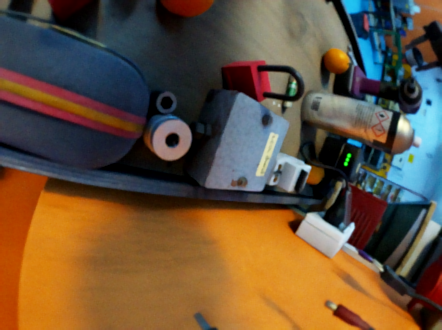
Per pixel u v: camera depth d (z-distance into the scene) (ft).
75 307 0.191
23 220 0.770
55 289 0.193
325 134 1.304
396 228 1.939
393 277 0.405
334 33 0.937
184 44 0.482
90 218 0.445
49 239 0.284
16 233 0.638
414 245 0.948
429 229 0.995
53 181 0.480
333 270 0.703
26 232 0.718
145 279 0.354
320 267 0.703
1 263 0.383
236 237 0.738
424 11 5.532
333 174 1.229
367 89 1.037
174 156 0.461
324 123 0.886
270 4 0.582
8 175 0.956
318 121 0.912
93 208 0.494
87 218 0.437
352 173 1.040
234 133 0.526
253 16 0.568
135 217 0.573
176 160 0.627
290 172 0.750
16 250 0.547
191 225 0.691
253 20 0.576
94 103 0.266
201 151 0.566
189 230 0.651
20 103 0.167
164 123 0.412
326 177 1.667
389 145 0.618
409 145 0.560
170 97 0.445
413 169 12.613
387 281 0.416
